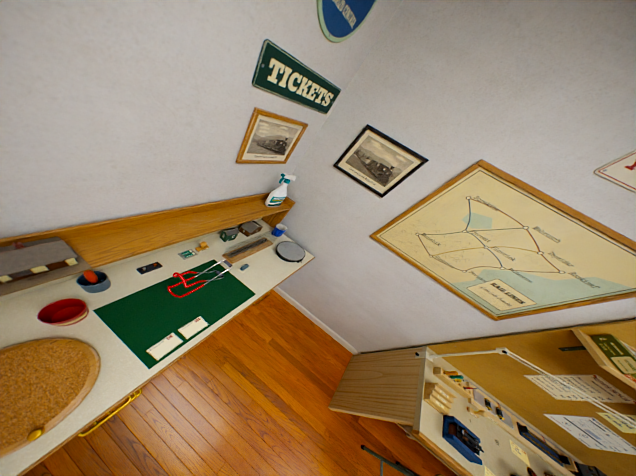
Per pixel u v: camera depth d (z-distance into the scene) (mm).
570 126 591
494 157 705
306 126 849
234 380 1285
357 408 1205
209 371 1266
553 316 853
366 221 1082
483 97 649
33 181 416
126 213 639
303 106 752
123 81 376
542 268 787
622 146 562
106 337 620
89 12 291
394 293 1225
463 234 870
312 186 1147
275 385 1358
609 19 485
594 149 589
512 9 545
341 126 911
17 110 324
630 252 649
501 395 1159
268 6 423
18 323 565
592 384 881
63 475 818
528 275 822
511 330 973
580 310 795
